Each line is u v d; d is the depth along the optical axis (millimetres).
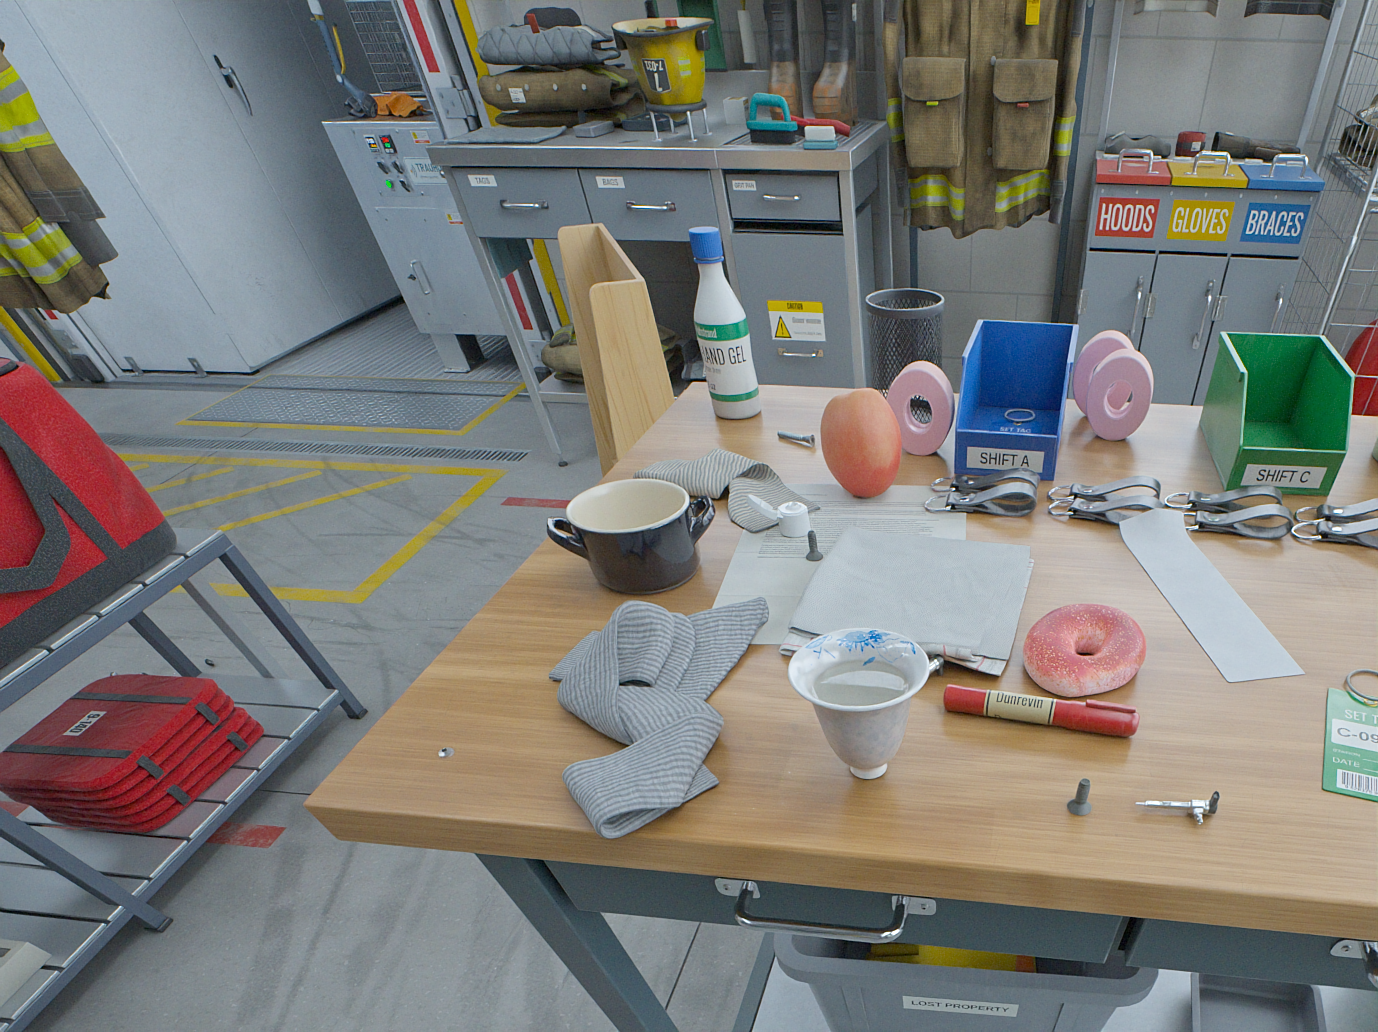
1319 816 408
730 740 445
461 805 411
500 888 1521
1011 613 521
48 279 1189
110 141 2712
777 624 520
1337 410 635
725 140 2046
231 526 2479
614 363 1445
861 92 2288
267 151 3259
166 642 1732
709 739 421
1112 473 673
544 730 450
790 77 2092
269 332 3374
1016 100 1863
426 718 457
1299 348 688
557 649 502
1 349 1250
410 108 2719
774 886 490
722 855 403
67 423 1223
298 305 3491
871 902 492
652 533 507
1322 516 610
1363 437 729
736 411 738
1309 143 2286
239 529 2467
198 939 1441
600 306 1370
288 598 2199
